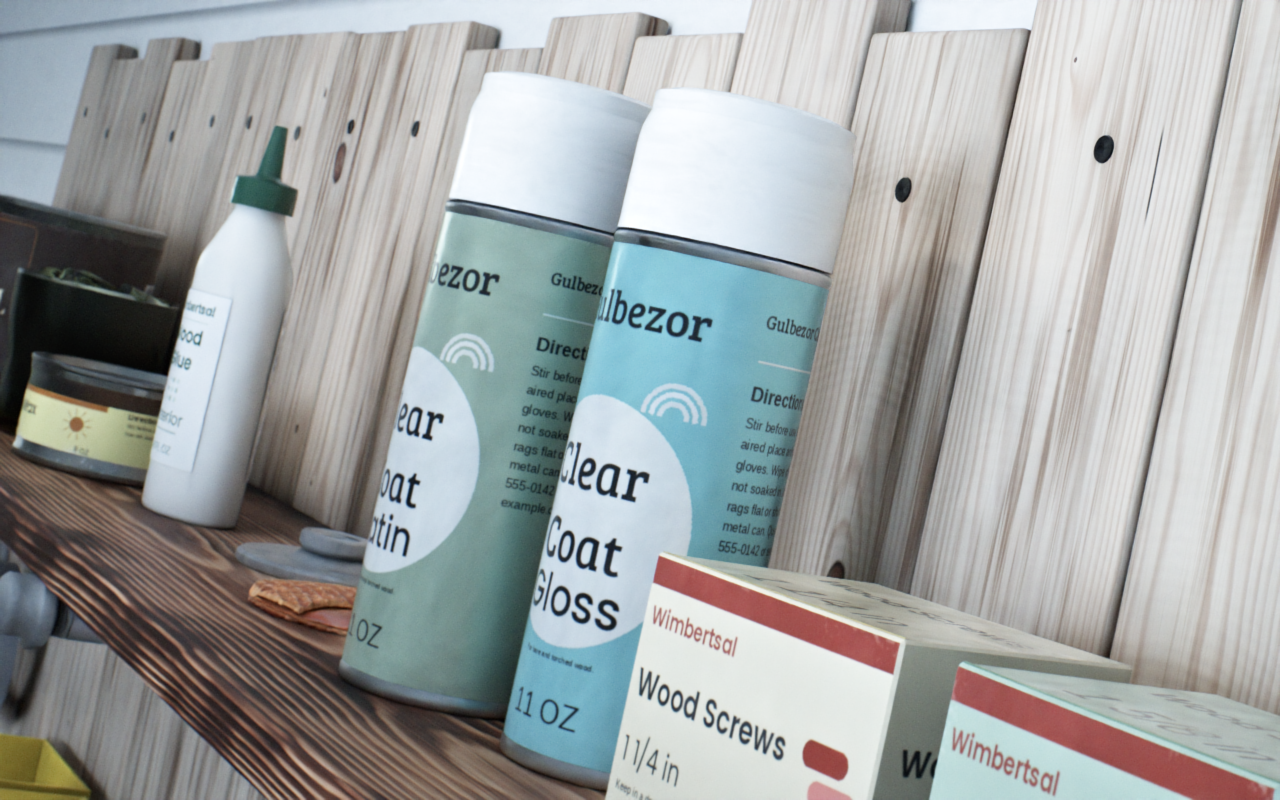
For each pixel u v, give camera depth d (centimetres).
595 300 66.5
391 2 122.2
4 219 116.2
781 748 46.6
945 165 69.7
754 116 60.7
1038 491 61.6
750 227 60.2
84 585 73.9
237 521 94.0
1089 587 58.8
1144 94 62.5
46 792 121.3
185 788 112.5
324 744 55.1
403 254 105.3
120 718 124.9
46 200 183.8
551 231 65.7
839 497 69.6
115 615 70.0
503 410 64.8
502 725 63.8
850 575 67.9
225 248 94.4
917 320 68.7
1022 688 40.8
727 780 47.7
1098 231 62.6
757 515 60.4
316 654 68.1
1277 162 57.3
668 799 49.2
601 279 66.6
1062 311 62.9
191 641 64.8
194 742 113.0
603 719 57.9
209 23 153.5
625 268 60.8
